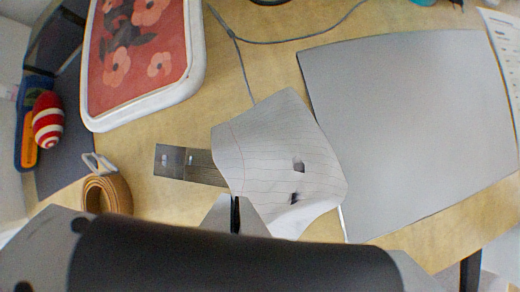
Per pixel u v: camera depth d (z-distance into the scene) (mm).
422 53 216
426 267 254
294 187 153
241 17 231
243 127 193
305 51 218
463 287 358
